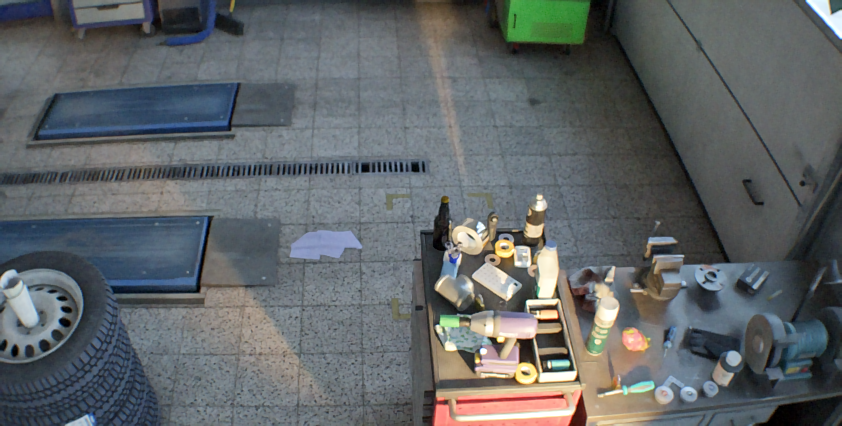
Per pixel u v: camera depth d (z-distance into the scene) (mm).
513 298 2520
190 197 4300
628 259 4047
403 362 3514
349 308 3742
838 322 2327
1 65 5420
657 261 2643
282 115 4897
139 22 5515
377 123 4868
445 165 4577
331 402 3337
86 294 2607
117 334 2637
